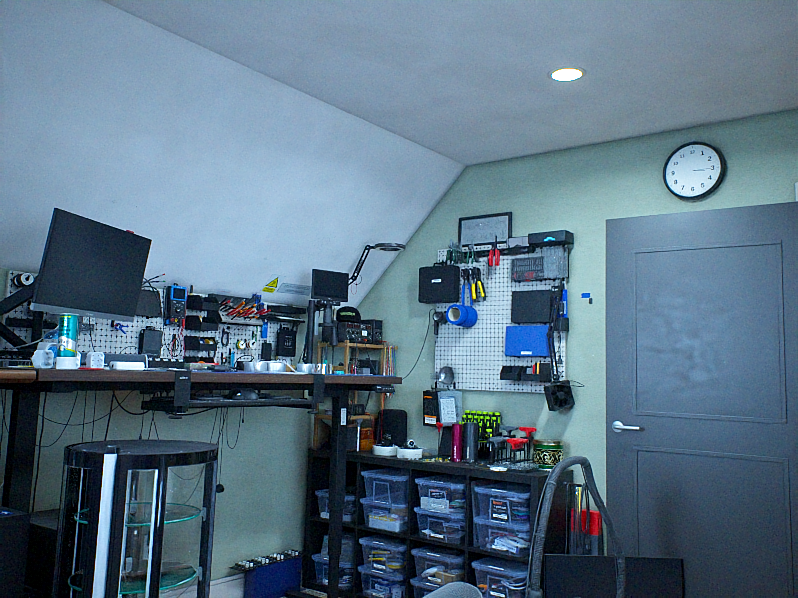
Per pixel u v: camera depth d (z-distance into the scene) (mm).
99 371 2567
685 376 3411
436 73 3046
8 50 2490
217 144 3235
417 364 4434
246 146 3333
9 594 2237
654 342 3505
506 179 4200
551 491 2657
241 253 3805
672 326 3467
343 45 2814
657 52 2801
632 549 3461
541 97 3273
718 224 3404
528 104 3360
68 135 2818
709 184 3506
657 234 3552
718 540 3265
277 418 4227
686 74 2993
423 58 2906
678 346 3442
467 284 4255
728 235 3375
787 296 3217
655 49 2776
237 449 3990
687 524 3341
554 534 3557
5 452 3047
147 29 2702
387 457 4031
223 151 3280
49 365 2610
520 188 4139
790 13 2493
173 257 3558
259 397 3252
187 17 2636
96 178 3016
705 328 3386
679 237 3493
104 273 2941
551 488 2663
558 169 4010
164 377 2770
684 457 3377
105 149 2947
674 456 3401
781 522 3140
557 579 3282
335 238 4153
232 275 3885
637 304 3568
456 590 845
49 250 2624
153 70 2826
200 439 3802
